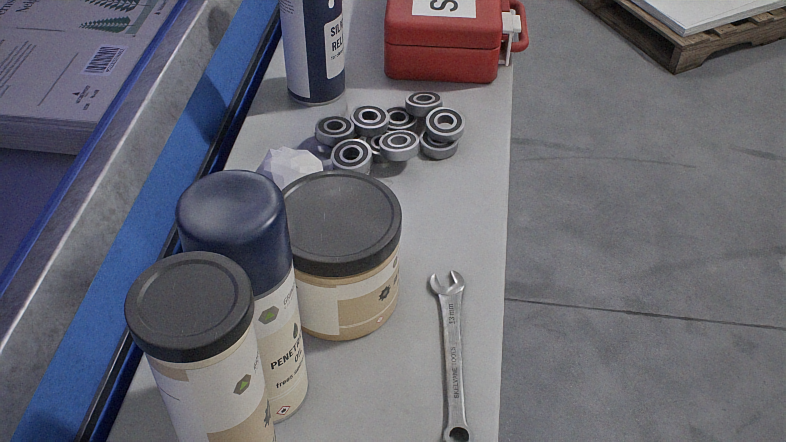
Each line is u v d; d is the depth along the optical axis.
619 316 2.005
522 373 1.878
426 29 0.822
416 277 0.668
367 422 0.568
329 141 0.764
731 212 2.286
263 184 0.456
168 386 0.358
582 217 2.263
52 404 0.571
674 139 2.526
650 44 2.903
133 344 0.670
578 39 2.948
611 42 2.937
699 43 2.735
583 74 2.782
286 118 0.823
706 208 2.297
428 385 0.591
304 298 0.588
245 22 0.955
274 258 0.451
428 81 0.874
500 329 0.631
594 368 1.890
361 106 0.797
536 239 2.197
